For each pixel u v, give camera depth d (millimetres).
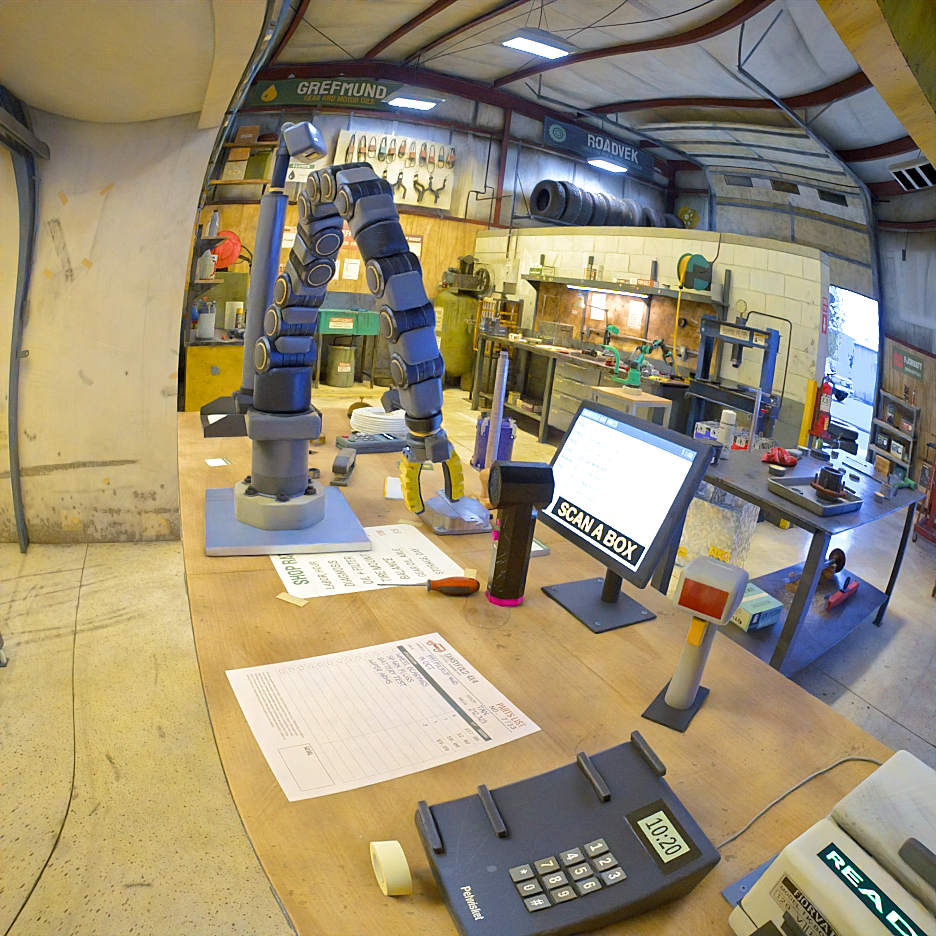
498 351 7751
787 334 4099
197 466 1272
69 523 2618
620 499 788
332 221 794
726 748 560
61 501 2561
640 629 822
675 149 8197
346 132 7045
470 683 669
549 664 723
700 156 7966
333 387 7705
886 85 1528
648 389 4636
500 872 365
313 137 877
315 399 6861
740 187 8064
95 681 1693
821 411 3900
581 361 5335
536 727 601
